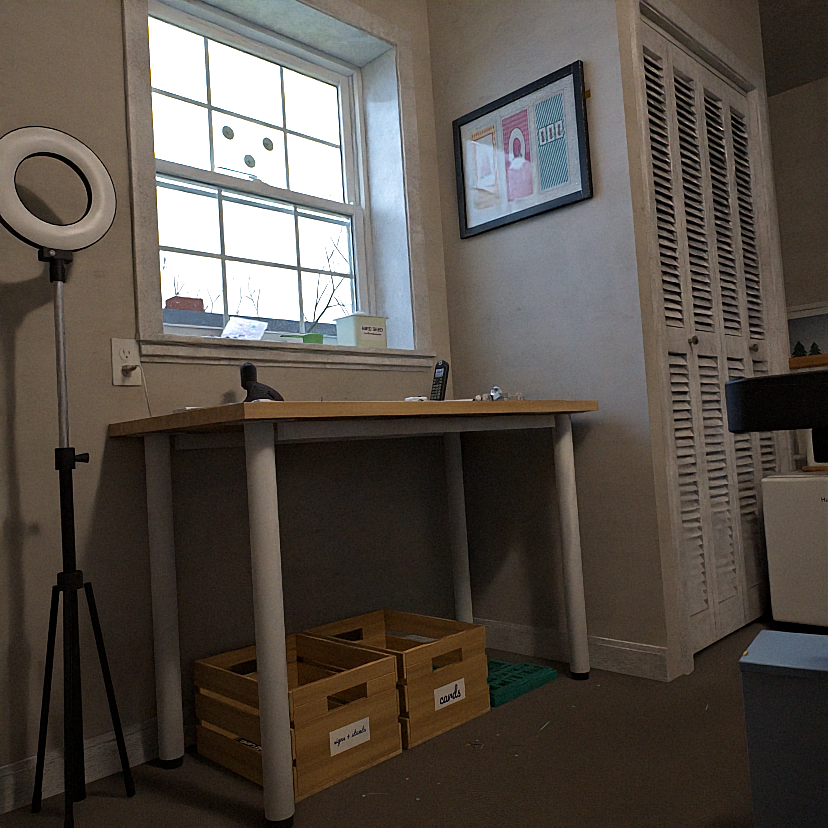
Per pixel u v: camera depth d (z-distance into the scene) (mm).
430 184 2617
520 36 2385
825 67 3635
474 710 1866
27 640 1581
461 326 2580
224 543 1930
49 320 1666
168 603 1696
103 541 1711
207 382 1933
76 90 1752
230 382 1981
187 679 1827
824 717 1016
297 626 2069
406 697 1707
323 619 2134
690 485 2312
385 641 2184
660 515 2080
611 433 2166
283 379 2104
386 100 2575
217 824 1409
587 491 2226
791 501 2400
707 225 2541
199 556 1877
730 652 2267
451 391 2606
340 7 2359
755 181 2909
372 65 2625
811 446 2606
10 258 1619
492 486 2488
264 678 1378
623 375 2136
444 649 1808
